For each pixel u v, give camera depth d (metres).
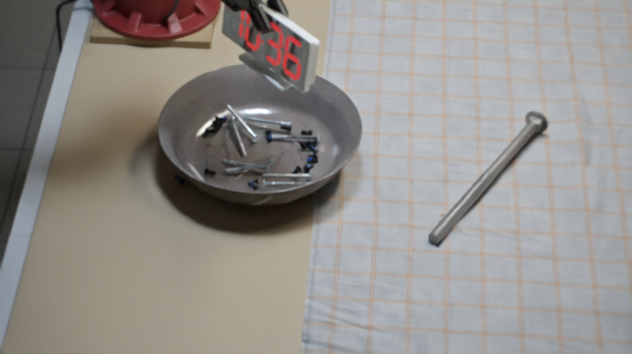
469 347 2.183
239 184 2.396
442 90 2.593
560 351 2.181
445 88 2.597
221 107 2.501
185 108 2.458
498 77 2.622
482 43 2.689
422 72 2.627
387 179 2.431
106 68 2.616
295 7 2.753
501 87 2.603
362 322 2.212
